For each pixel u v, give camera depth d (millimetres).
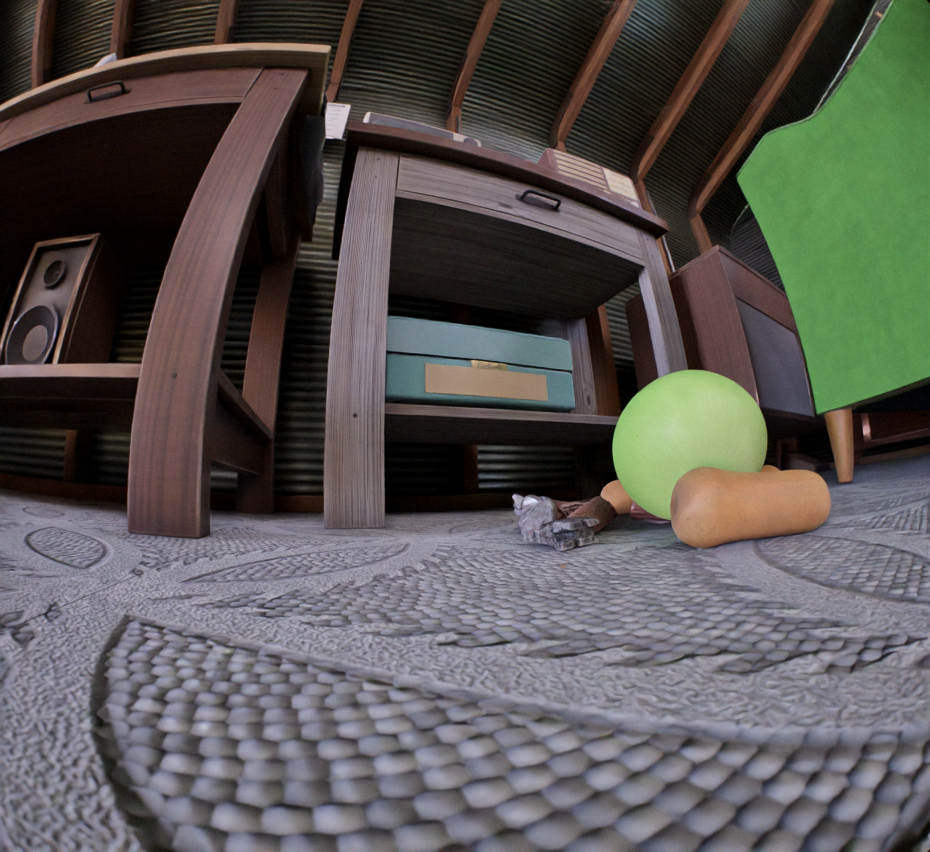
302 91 473
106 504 630
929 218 178
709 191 1886
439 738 57
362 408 543
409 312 1228
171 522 301
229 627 106
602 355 1396
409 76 1339
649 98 1468
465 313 1192
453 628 123
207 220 361
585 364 1204
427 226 732
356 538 397
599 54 1174
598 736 53
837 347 462
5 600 58
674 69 1268
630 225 875
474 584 189
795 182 460
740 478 209
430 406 625
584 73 1311
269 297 884
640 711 58
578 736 54
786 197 503
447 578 205
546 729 58
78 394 371
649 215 864
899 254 267
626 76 1356
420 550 313
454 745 54
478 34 1089
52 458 719
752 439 260
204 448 334
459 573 217
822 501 178
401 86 1369
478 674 86
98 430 645
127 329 877
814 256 476
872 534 131
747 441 259
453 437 873
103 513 429
